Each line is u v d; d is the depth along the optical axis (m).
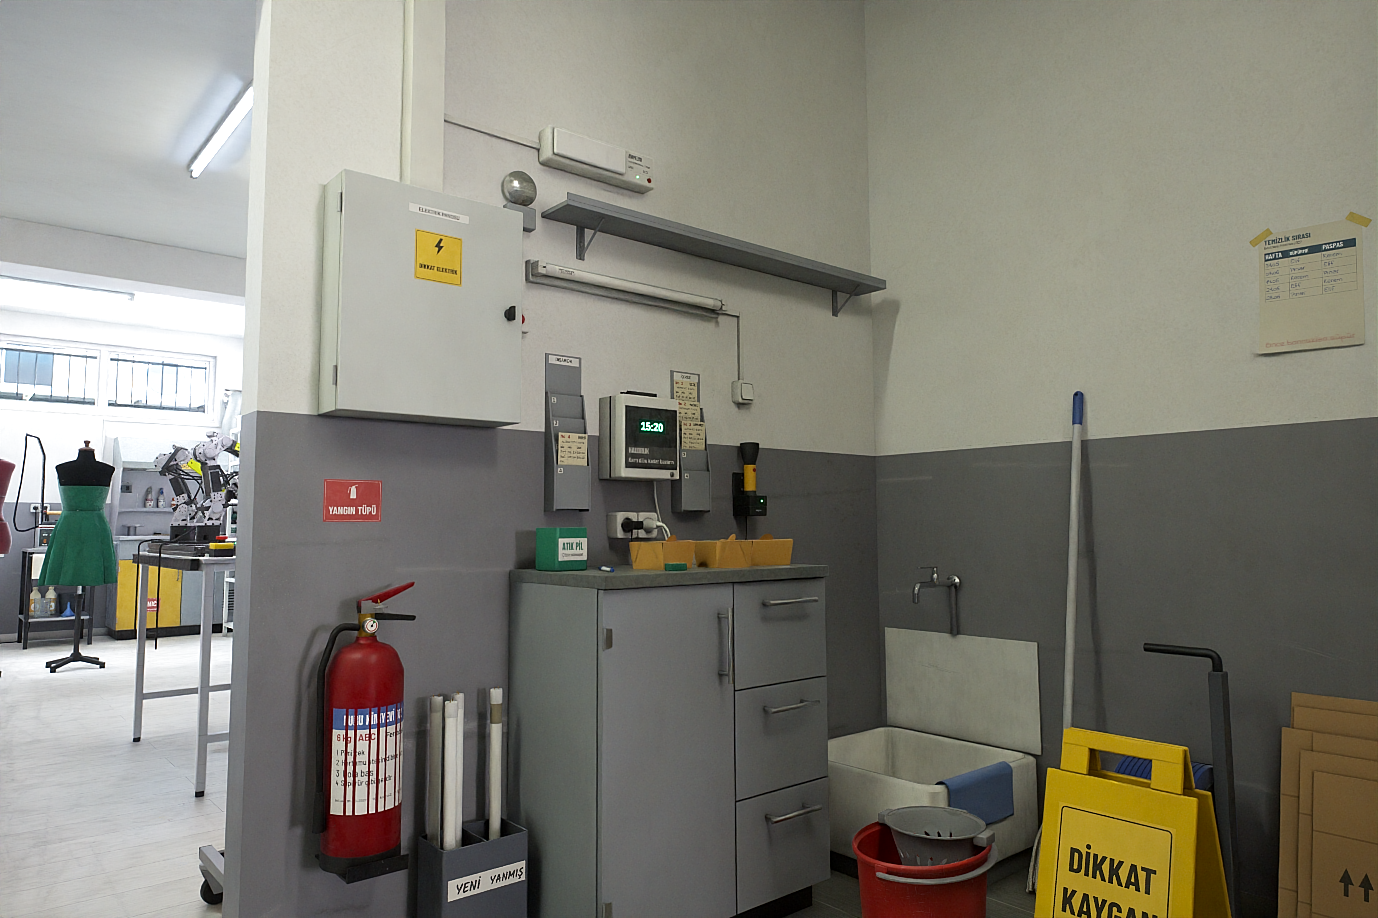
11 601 7.745
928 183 2.988
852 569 2.978
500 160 2.224
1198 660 2.285
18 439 7.855
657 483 2.472
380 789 1.756
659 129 2.567
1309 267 2.143
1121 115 2.507
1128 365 2.457
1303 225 2.157
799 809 2.189
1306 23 2.174
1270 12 2.235
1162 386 2.386
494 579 2.133
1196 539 2.303
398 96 2.062
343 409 1.813
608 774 1.840
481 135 2.194
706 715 2.020
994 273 2.784
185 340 8.757
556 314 2.298
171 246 6.106
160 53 3.635
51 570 6.108
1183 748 1.533
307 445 1.877
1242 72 2.277
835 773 2.492
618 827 1.846
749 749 2.097
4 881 2.463
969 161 2.872
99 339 8.297
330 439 1.909
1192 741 2.286
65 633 7.970
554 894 1.938
